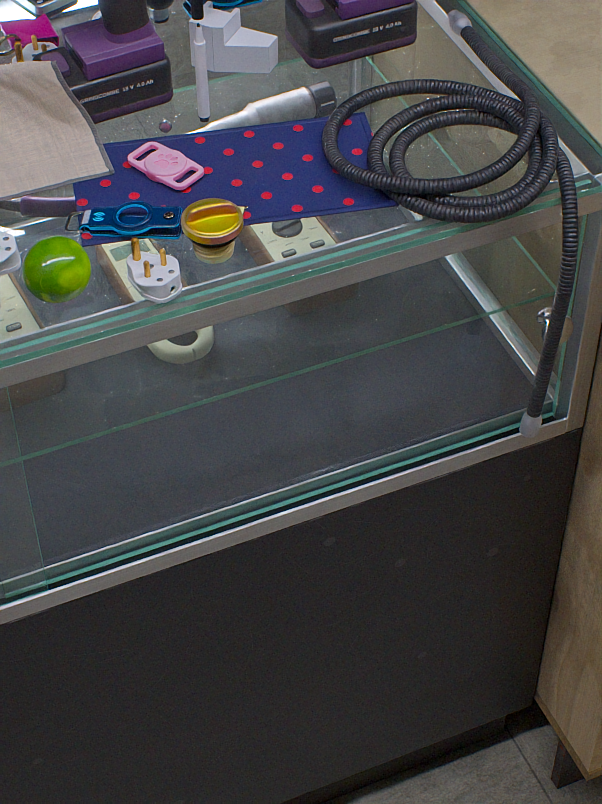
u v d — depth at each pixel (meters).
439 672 1.871
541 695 1.996
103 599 1.512
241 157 1.429
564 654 1.884
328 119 1.448
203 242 1.300
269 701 1.760
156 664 1.622
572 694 1.898
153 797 1.800
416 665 1.838
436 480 1.602
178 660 1.633
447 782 2.052
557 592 1.848
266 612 1.639
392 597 1.718
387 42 1.534
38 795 1.700
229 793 1.864
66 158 1.428
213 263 1.328
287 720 1.804
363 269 1.348
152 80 1.460
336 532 1.593
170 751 1.747
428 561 1.698
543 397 1.493
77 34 1.453
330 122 1.441
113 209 1.361
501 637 1.874
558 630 1.879
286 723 1.808
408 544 1.660
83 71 1.437
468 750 2.085
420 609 1.758
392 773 2.054
